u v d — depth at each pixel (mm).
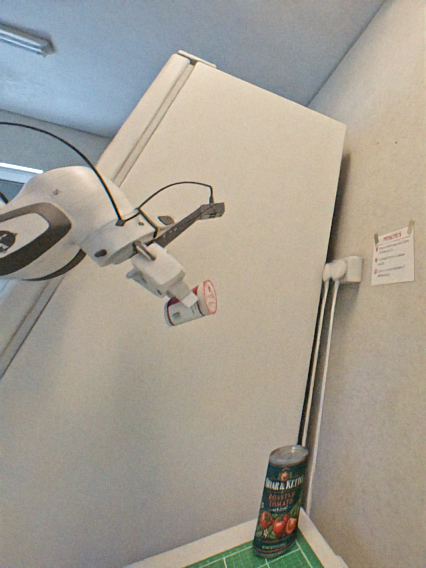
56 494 426
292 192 857
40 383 455
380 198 830
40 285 496
